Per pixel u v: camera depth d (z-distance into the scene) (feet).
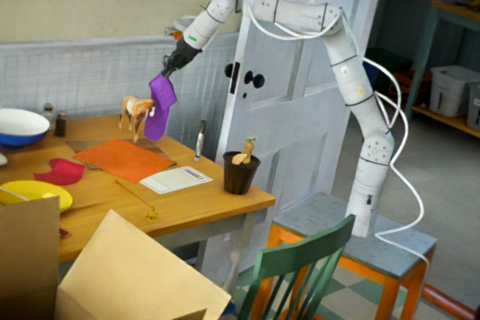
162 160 8.644
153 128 9.050
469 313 12.051
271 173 11.584
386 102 21.431
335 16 7.984
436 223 14.933
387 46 22.686
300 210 8.915
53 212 6.170
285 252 6.240
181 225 7.455
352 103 8.267
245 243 8.477
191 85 10.576
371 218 8.521
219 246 11.014
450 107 19.866
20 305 6.178
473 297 12.567
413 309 9.103
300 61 11.026
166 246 7.654
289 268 6.348
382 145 8.221
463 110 20.275
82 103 9.423
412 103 20.288
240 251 8.516
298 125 11.679
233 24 10.715
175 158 8.823
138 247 6.125
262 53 10.225
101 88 9.538
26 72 8.728
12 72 8.603
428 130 20.152
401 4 22.186
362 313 11.503
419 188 16.398
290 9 8.031
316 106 11.942
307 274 6.791
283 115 11.192
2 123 8.484
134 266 6.069
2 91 8.608
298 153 12.101
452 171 17.708
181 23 8.422
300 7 8.018
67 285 6.319
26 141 8.036
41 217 6.106
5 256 5.966
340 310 11.465
